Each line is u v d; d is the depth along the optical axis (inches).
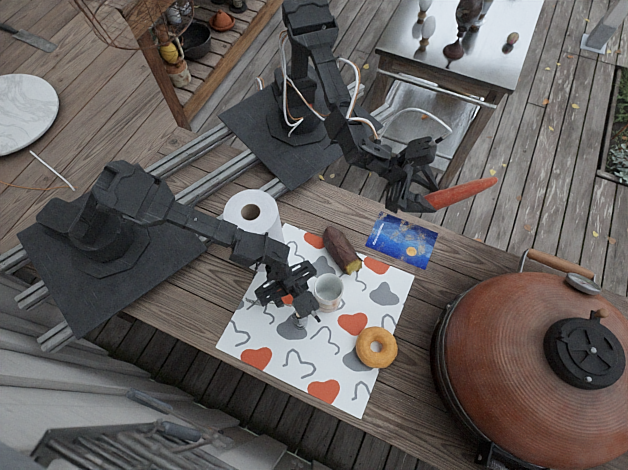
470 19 53.04
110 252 38.24
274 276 32.30
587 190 86.67
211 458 22.39
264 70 103.51
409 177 30.04
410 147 27.42
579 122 95.13
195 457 20.88
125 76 53.86
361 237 42.94
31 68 54.66
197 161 47.55
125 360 71.56
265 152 45.80
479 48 59.76
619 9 96.33
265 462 40.60
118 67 54.63
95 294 38.43
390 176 29.80
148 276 39.21
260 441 54.14
